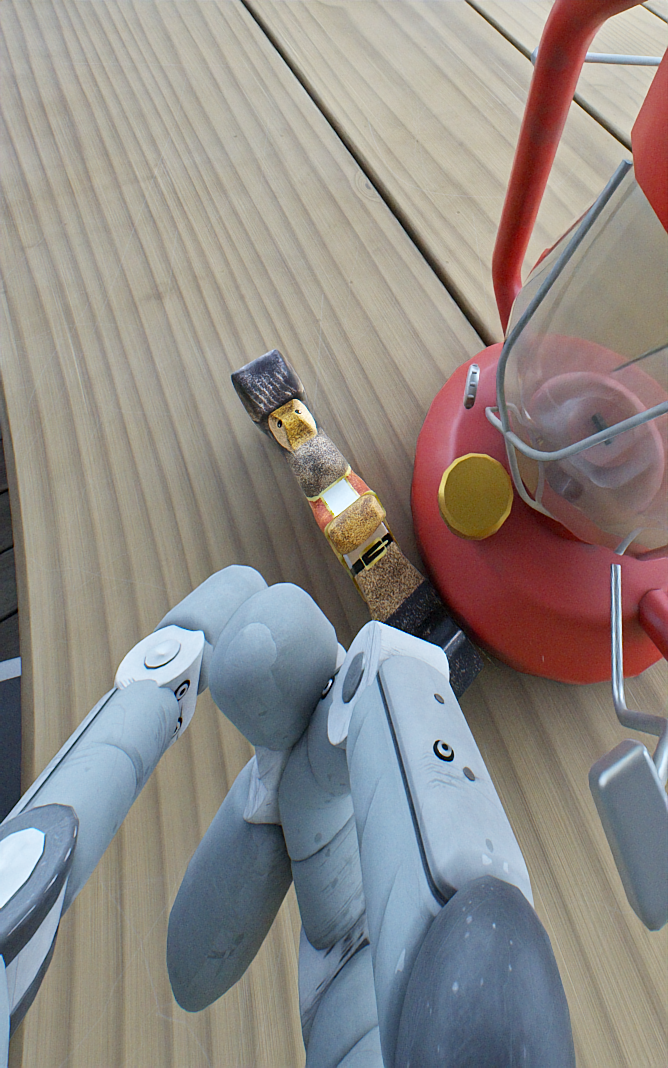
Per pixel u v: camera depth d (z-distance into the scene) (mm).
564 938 171
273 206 320
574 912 173
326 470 199
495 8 516
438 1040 65
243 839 118
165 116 355
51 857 102
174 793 176
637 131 84
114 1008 158
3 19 390
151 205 308
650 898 98
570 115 424
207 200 316
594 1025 165
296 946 164
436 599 193
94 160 323
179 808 174
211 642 140
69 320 259
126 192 311
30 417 232
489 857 77
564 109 155
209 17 433
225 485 224
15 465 221
